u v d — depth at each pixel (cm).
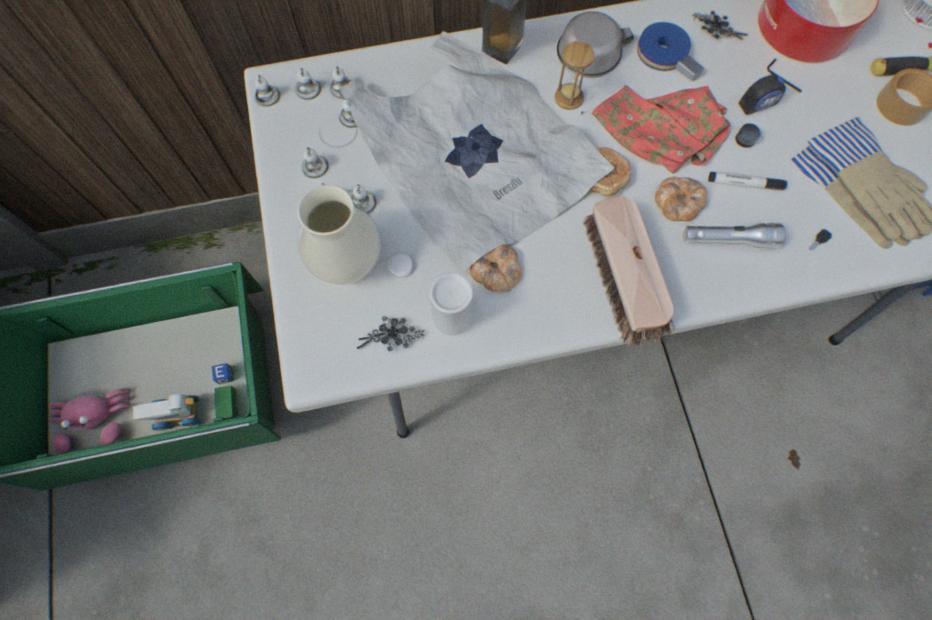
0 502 175.9
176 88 145.9
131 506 175.5
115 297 164.6
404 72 131.9
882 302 164.0
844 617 166.3
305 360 112.1
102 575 169.8
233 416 165.0
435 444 180.8
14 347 164.2
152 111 151.3
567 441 181.0
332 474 178.2
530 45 134.1
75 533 173.2
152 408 160.5
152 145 161.9
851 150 123.0
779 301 115.7
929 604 167.3
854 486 177.0
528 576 169.6
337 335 113.6
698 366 188.0
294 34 138.9
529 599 167.8
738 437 181.3
